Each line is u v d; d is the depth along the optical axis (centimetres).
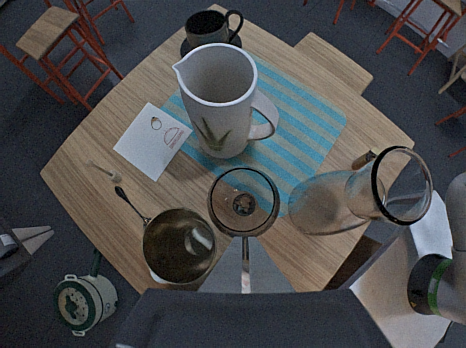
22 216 146.4
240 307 5.0
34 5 203.3
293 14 184.7
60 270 138.4
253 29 53.1
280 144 46.1
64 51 180.1
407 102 165.8
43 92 170.3
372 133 47.0
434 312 38.6
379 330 5.9
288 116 47.4
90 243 143.1
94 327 130.2
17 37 190.7
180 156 46.0
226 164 45.2
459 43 157.4
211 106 27.1
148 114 47.4
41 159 156.4
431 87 170.0
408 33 184.2
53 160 46.1
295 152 45.7
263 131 40.3
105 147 46.5
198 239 41.9
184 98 28.9
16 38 190.4
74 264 139.7
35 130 162.1
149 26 182.6
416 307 43.7
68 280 109.5
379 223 145.3
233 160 45.4
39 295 133.5
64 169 45.6
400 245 49.0
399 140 46.7
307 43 87.8
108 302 120.9
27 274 136.7
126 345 5.5
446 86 157.3
